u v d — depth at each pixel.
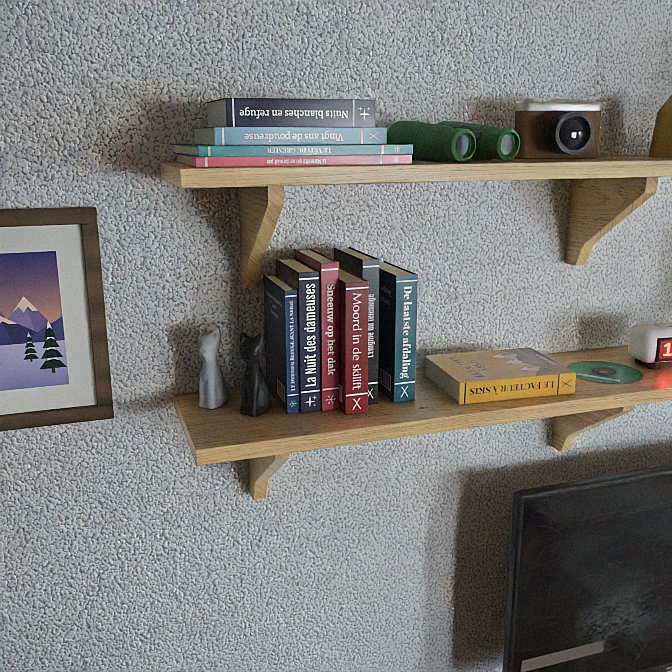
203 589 1.231
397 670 1.402
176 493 1.174
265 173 0.876
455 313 1.256
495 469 1.362
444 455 1.319
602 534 1.298
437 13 1.122
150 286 1.084
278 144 0.914
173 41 1.014
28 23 0.954
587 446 1.418
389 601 1.358
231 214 1.096
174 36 1.013
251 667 1.297
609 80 1.242
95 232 1.023
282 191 0.928
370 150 0.928
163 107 1.030
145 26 0.998
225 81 1.048
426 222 1.199
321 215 1.140
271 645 1.299
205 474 1.182
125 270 1.067
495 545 1.405
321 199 1.134
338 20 1.077
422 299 1.230
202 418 1.035
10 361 1.036
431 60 1.136
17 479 1.090
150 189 1.051
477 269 1.249
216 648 1.266
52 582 1.145
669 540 1.354
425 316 1.239
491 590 1.428
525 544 1.248
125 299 1.077
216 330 1.057
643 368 1.249
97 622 1.185
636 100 1.268
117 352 1.092
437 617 1.402
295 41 1.065
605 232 1.216
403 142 1.051
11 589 1.127
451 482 1.338
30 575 1.131
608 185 1.176
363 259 1.046
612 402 1.126
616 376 1.203
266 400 1.049
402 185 1.170
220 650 1.269
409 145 0.945
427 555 1.360
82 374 1.072
